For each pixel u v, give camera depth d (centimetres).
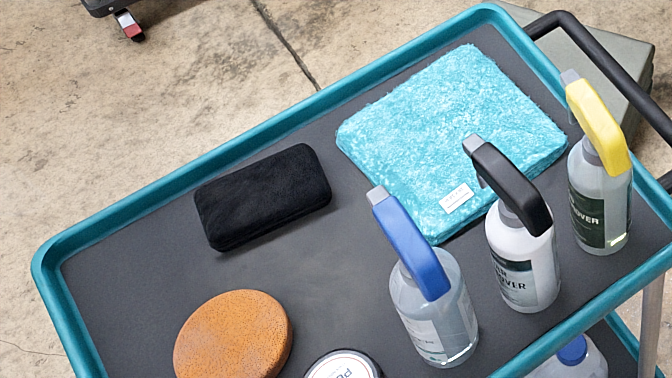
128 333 97.5
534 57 112.6
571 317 94.2
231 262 101.3
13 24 227.8
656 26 223.6
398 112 109.0
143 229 103.7
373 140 107.0
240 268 100.9
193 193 106.1
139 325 97.9
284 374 94.6
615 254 100.6
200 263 101.3
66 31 226.4
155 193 104.1
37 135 210.6
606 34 198.3
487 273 99.7
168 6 230.0
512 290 92.6
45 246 100.2
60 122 212.3
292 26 225.9
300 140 109.4
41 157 207.6
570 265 100.0
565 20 116.0
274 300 96.4
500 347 95.4
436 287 77.7
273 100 214.2
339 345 95.9
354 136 107.4
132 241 103.0
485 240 101.8
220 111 212.9
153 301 99.2
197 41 224.0
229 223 100.2
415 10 227.9
